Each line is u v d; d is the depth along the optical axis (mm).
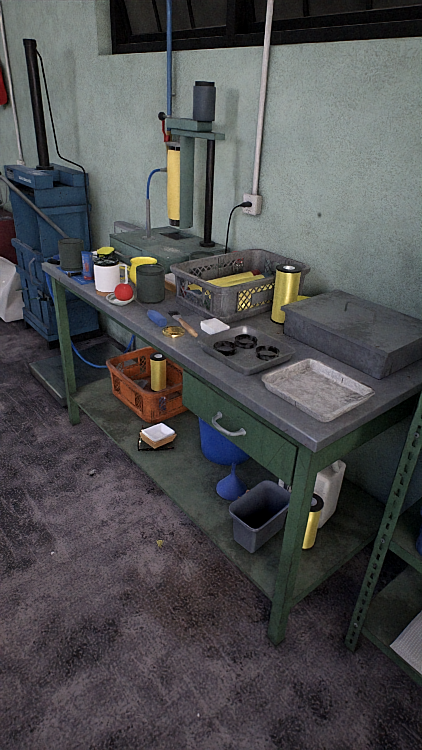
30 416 2439
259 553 1539
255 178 1826
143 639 1465
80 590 1599
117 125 2484
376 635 1364
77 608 1543
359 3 5650
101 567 1681
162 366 2264
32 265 2932
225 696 1335
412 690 1372
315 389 1208
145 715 1285
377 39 1355
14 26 3074
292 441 1133
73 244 1871
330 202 1621
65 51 2675
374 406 1159
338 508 1726
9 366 2869
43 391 2647
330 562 1521
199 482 1811
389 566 1740
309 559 1527
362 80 1415
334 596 1623
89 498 1964
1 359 2938
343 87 1467
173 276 1813
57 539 1777
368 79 1401
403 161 1390
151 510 1923
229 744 1236
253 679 1378
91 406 2217
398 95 1348
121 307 1626
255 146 1806
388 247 1504
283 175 1742
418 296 1473
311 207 1687
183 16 7770
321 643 1479
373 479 1825
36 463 2134
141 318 1553
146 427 2096
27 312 3217
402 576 1540
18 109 3397
